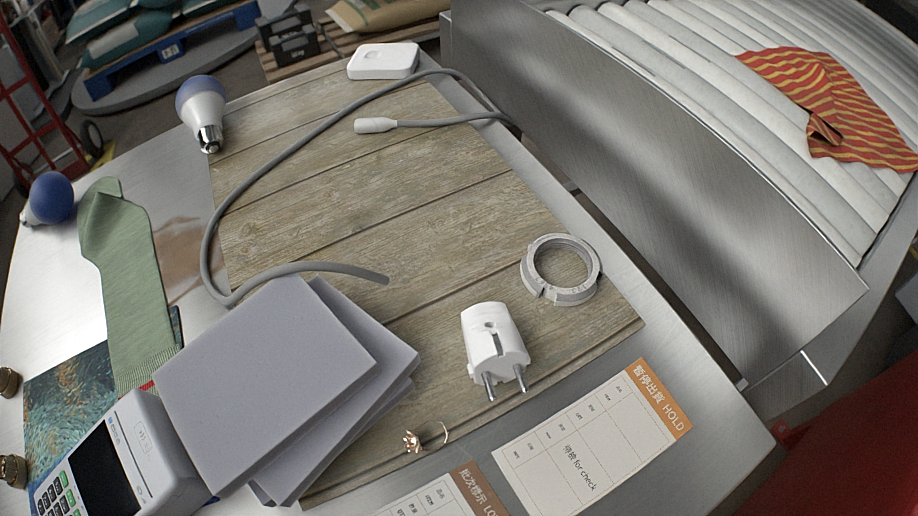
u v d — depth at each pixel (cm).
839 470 42.0
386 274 31.6
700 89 44.7
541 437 24.7
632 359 27.6
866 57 60.2
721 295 29.8
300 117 43.6
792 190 34.4
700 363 27.1
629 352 27.9
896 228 30.1
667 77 47.5
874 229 33.3
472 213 34.9
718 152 25.2
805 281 22.0
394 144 40.2
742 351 29.4
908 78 58.2
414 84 46.4
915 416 32.9
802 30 63.9
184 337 28.8
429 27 171.4
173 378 22.0
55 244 34.7
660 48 52.4
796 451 64.8
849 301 19.1
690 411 25.2
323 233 34.0
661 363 27.3
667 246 33.8
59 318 29.4
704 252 30.0
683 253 32.3
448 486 23.1
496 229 33.9
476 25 45.7
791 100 44.4
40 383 25.2
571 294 29.0
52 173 33.9
